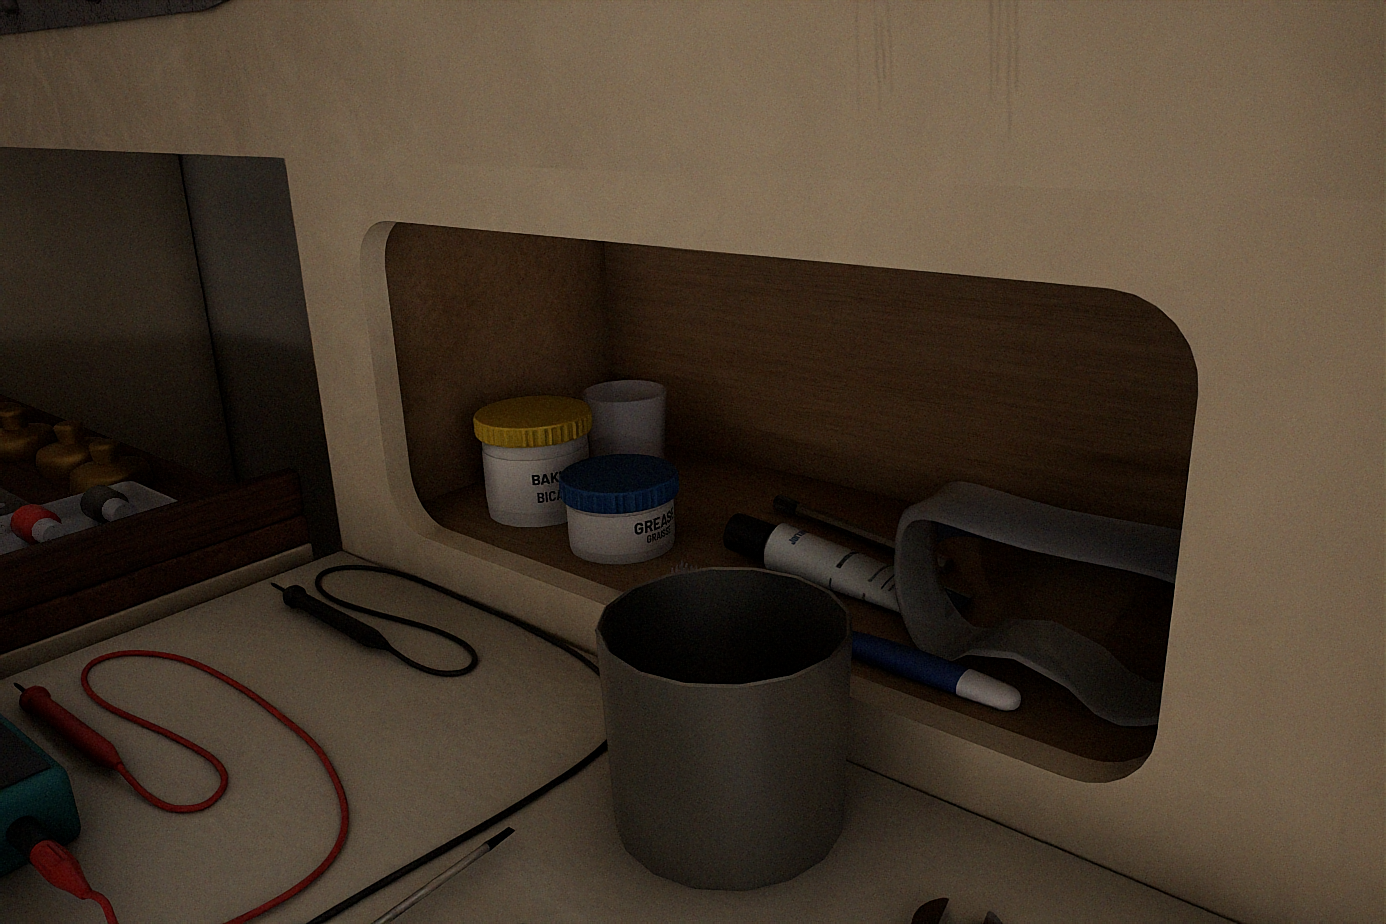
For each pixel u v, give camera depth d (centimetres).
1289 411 32.3
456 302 69.9
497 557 60.9
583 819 43.9
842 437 70.1
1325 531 32.6
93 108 75.3
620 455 64.9
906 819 43.3
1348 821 34.5
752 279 71.3
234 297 148.2
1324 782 34.6
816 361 69.8
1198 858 38.1
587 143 47.2
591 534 60.5
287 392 147.4
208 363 154.3
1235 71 30.5
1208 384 33.6
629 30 43.5
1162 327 55.6
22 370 136.3
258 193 138.6
